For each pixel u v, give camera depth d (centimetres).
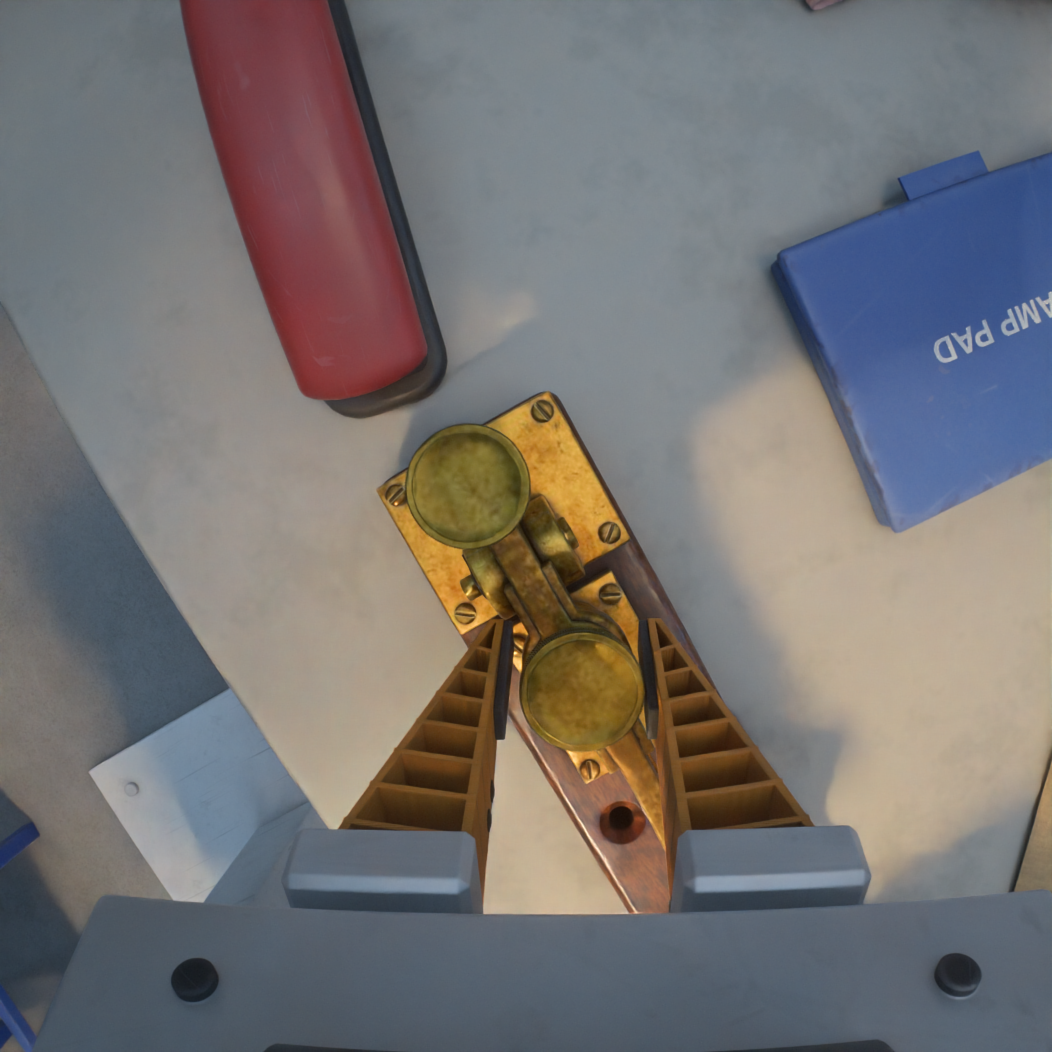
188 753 106.8
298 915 10.9
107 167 22.2
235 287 23.2
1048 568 25.9
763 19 22.2
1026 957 10.1
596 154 23.0
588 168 23.0
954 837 27.6
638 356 24.2
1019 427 23.4
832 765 26.8
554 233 23.4
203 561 24.7
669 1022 9.6
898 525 23.8
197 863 109.9
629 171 23.1
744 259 23.7
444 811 14.0
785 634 25.9
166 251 22.9
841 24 22.3
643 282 23.8
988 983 9.8
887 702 26.5
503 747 26.2
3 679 105.0
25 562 102.2
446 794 13.8
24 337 23.1
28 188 22.1
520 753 26.3
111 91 21.7
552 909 27.4
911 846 27.5
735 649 26.0
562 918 11.0
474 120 22.6
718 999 9.9
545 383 24.2
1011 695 26.7
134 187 22.4
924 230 22.2
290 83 17.1
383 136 22.6
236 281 23.2
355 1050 8.6
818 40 22.4
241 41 16.6
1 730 106.4
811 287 22.4
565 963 10.4
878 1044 8.4
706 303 23.9
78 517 101.5
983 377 23.1
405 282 19.6
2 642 104.1
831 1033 9.4
